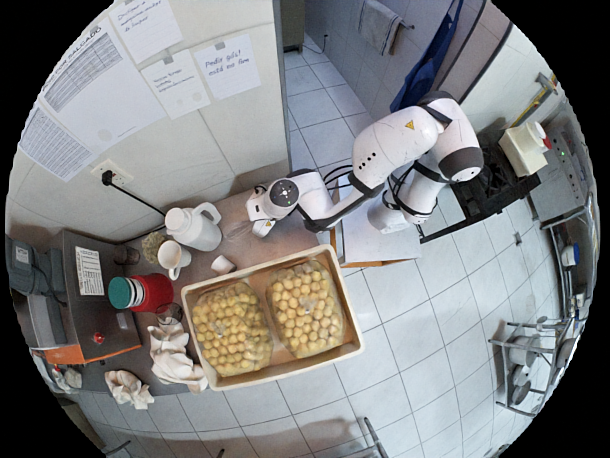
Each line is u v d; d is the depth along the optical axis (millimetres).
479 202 931
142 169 525
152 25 204
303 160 1851
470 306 1564
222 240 821
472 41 496
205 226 667
